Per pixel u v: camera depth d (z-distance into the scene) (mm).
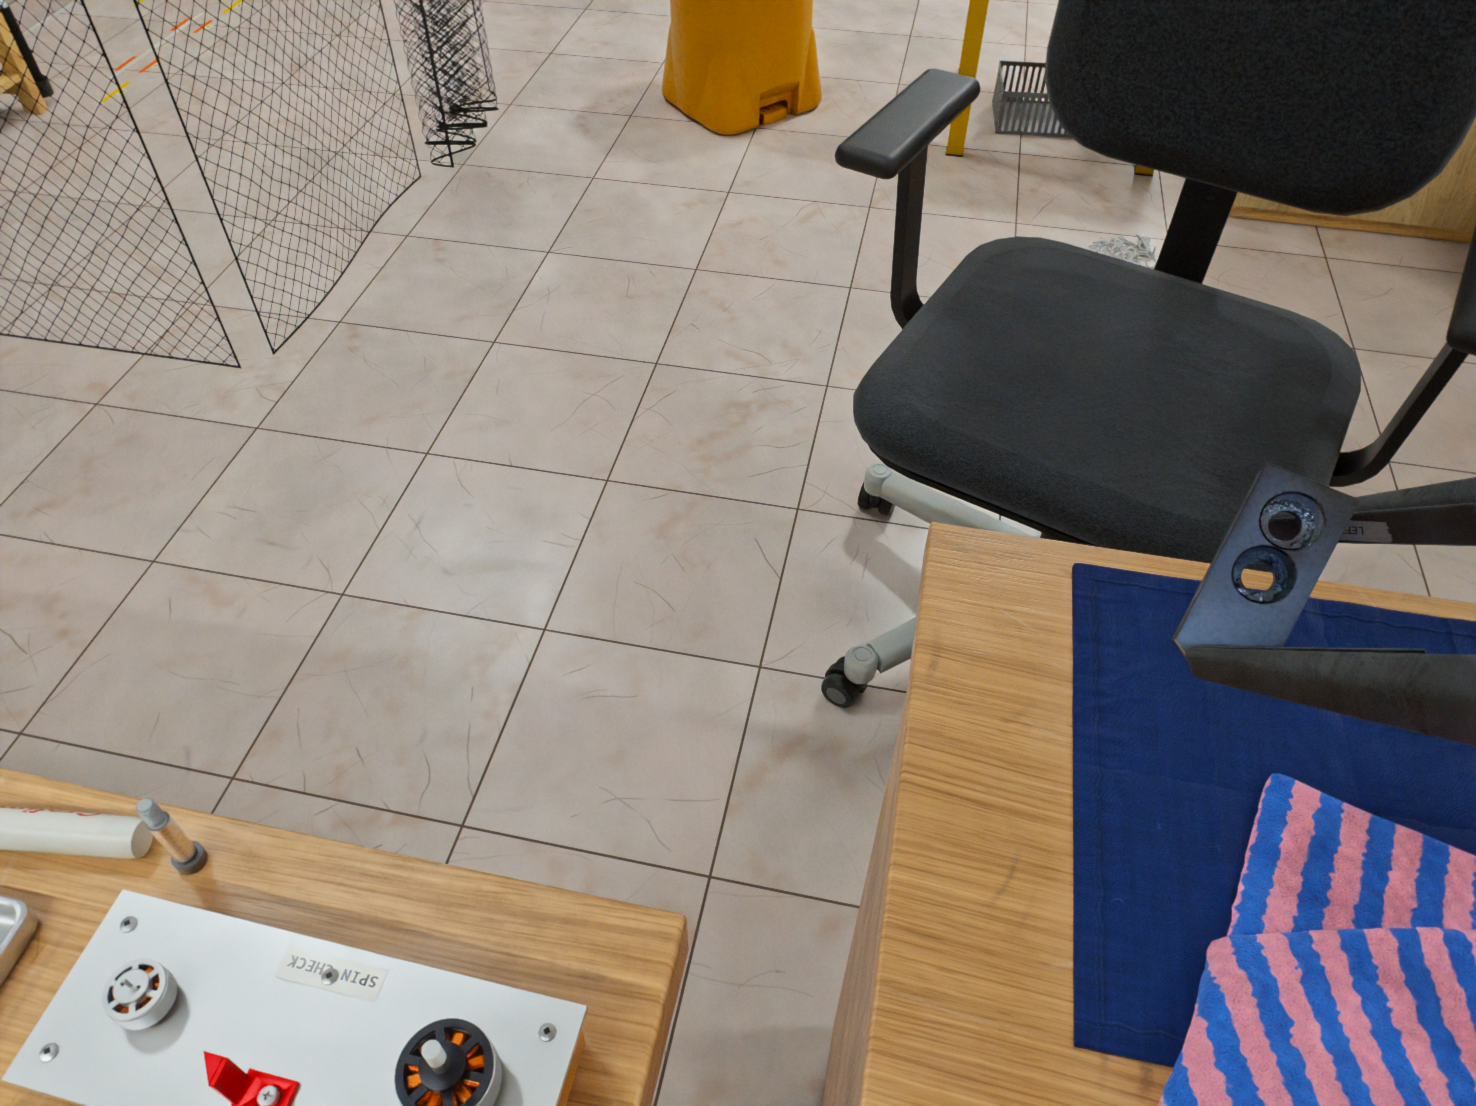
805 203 2229
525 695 1386
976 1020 396
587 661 1423
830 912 1185
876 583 1514
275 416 1769
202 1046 307
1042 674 503
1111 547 988
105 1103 297
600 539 1575
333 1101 297
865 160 1032
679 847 1239
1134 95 1135
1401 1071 369
